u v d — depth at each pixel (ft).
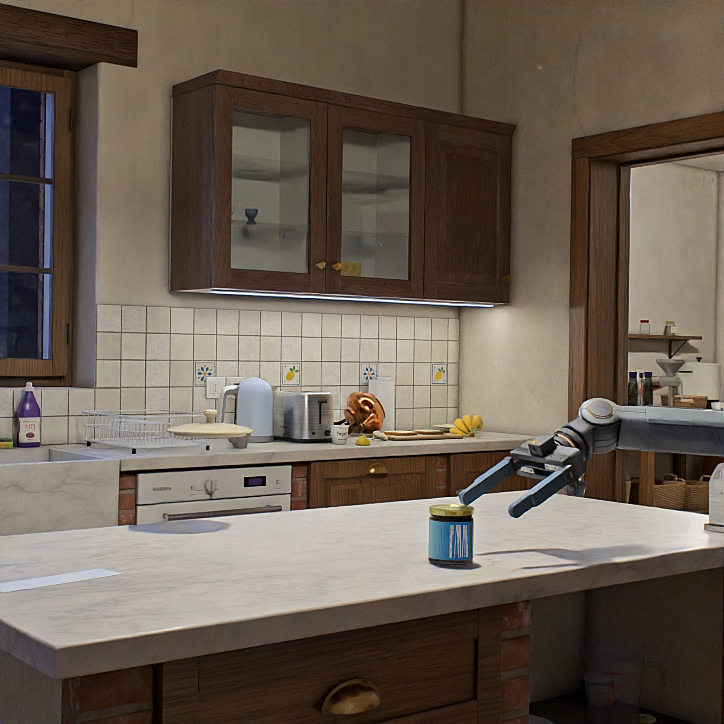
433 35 17.158
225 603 5.077
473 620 5.813
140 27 14.213
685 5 14.313
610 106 15.237
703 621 7.616
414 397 16.964
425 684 5.654
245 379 15.163
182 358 14.586
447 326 17.350
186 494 12.455
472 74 17.330
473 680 5.853
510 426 16.639
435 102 17.197
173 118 14.378
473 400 17.252
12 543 6.581
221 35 14.922
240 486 12.875
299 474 13.412
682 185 28.543
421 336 17.031
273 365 15.432
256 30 15.249
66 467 11.458
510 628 6.056
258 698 5.057
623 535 7.189
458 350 17.490
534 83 16.323
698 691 7.642
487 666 5.876
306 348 15.758
